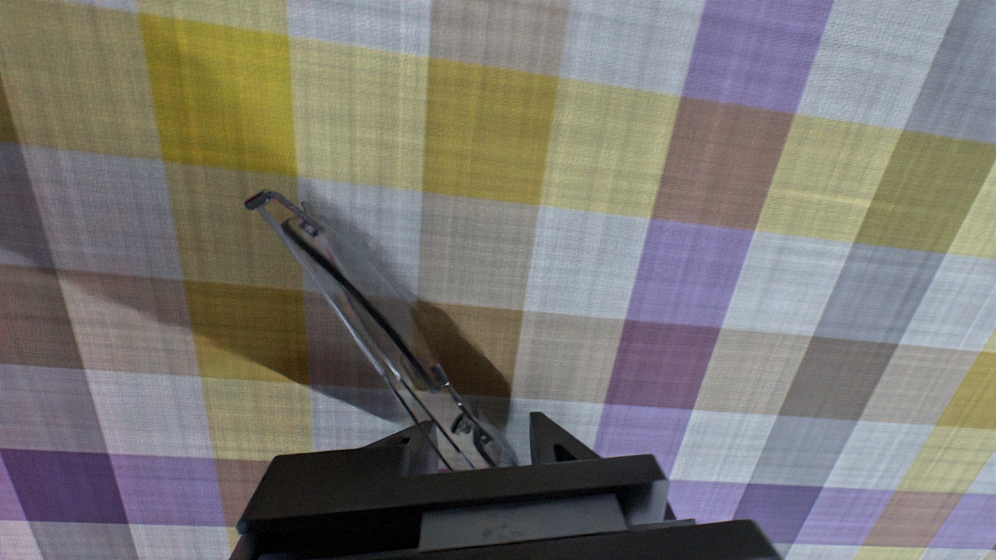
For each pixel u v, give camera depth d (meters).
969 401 0.159
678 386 0.147
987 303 0.143
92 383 0.132
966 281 0.139
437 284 0.127
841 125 0.117
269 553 0.082
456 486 0.084
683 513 0.171
